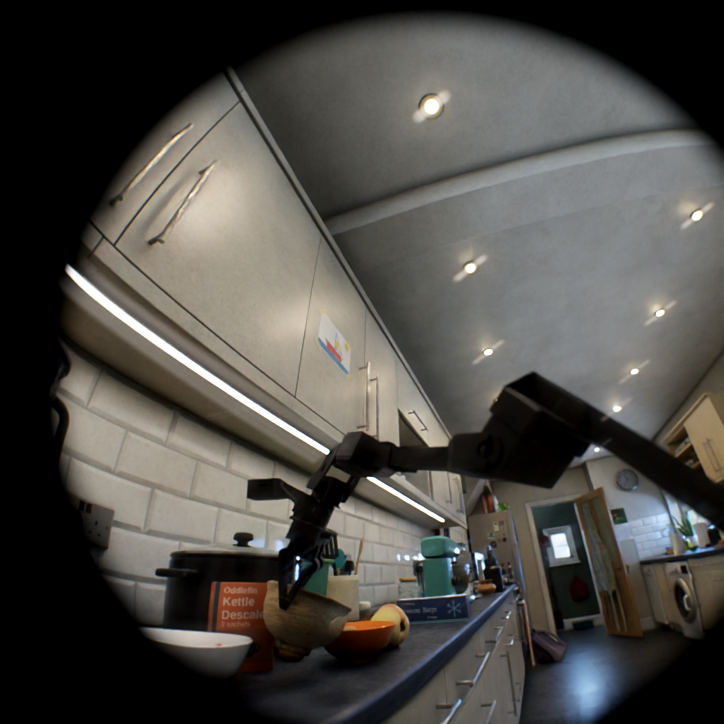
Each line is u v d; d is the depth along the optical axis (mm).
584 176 1214
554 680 2655
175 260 541
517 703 1686
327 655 548
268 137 911
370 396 1346
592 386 3029
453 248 1654
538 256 1734
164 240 474
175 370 692
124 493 627
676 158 1135
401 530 2223
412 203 1314
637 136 1176
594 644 3691
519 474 255
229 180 723
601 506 4448
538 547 4906
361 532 1665
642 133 1180
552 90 1066
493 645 1284
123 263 436
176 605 485
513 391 248
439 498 2146
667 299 2082
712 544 2723
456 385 2803
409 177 1331
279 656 534
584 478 5218
